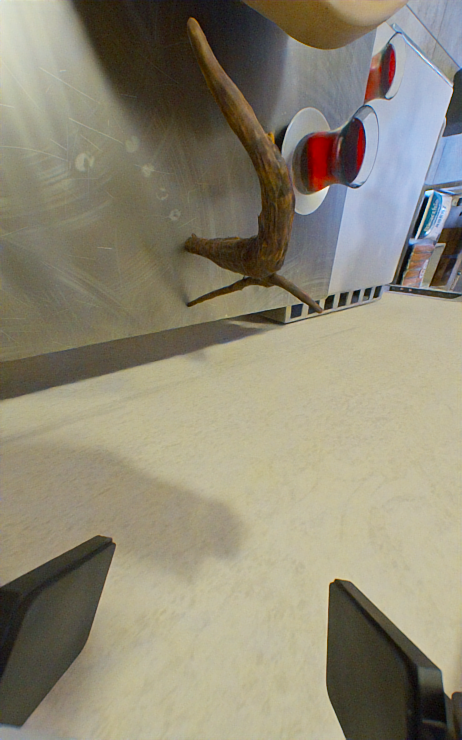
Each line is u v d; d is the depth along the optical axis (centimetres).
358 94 31.1
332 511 18.8
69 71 16.7
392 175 57.7
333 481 21.2
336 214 38.0
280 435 26.3
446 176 222.7
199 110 22.0
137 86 19.0
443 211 132.5
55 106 17.0
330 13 14.3
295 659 12.1
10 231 18.3
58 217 19.6
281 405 31.2
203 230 26.9
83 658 12.2
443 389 34.5
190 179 24.0
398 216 66.8
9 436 26.4
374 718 5.1
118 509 19.0
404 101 49.8
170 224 24.7
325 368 40.5
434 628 13.0
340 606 7.1
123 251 23.2
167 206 23.8
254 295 35.3
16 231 18.5
